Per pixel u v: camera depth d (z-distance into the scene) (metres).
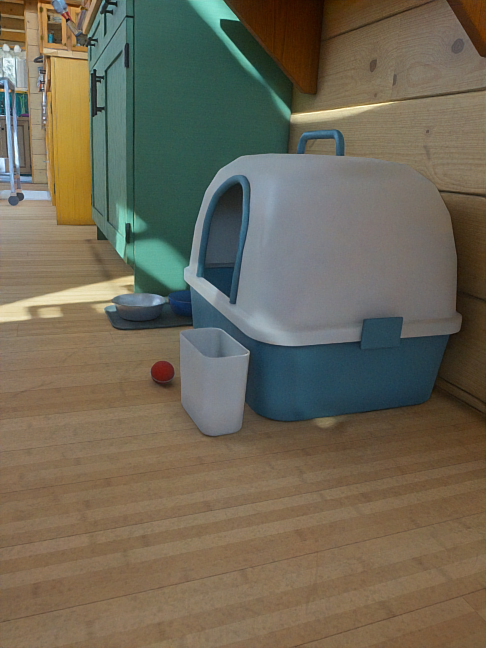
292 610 0.469
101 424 0.776
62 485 0.628
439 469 0.708
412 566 0.530
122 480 0.645
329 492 0.645
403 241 0.787
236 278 0.836
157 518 0.581
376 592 0.494
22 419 0.776
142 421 0.792
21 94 7.623
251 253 0.792
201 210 1.051
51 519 0.568
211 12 1.321
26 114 7.523
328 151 1.298
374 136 1.116
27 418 0.780
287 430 0.790
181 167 1.412
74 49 5.651
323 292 0.753
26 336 1.122
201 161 1.426
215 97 1.388
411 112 1.000
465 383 0.910
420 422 0.838
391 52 1.045
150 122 1.350
